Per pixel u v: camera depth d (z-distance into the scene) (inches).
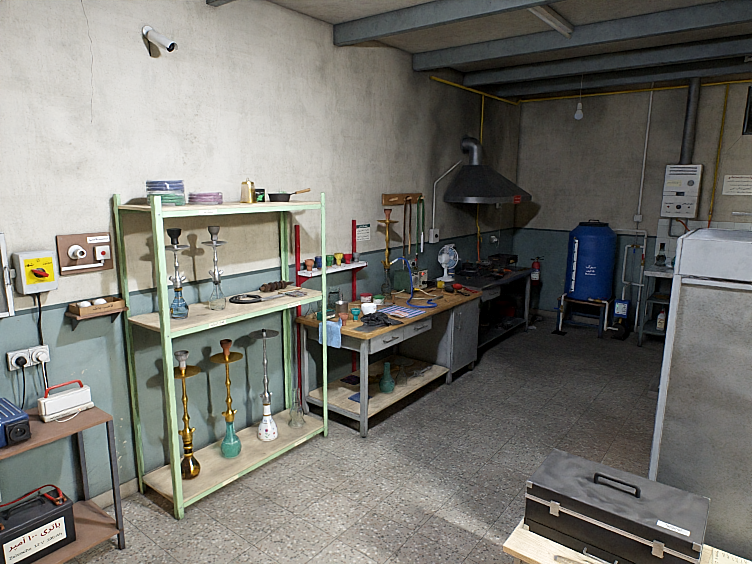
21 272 91.70
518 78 201.68
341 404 151.59
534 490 73.15
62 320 101.60
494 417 157.76
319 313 149.23
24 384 95.47
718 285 68.32
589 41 148.53
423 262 208.69
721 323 68.98
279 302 125.35
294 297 130.26
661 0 128.54
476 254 246.96
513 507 114.25
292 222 147.90
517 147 270.22
